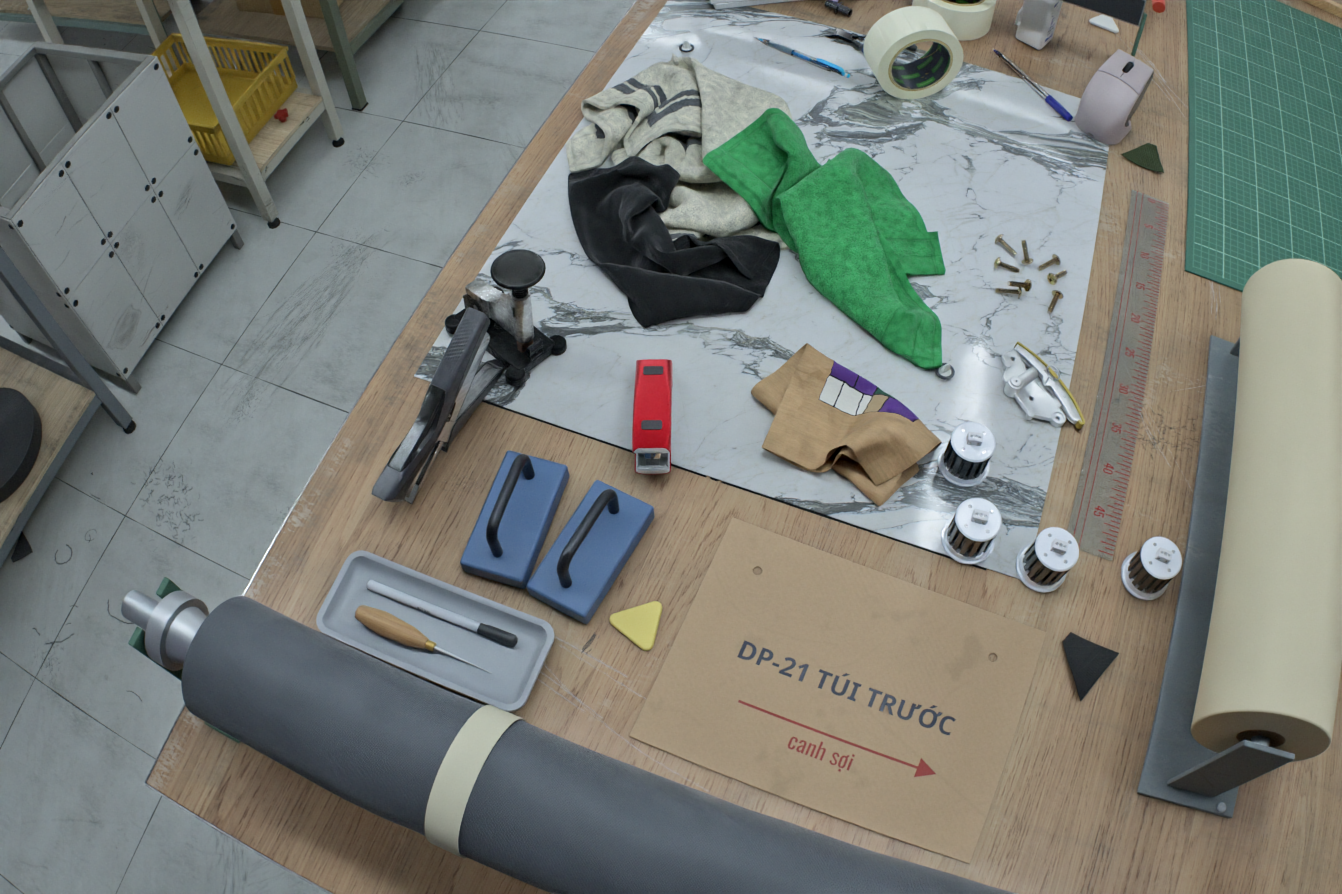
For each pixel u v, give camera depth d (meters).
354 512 0.921
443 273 1.065
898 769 0.791
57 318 1.824
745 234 1.076
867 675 0.834
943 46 1.151
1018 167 1.136
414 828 0.610
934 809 0.773
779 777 0.791
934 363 0.981
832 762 0.797
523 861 0.581
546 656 0.836
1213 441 0.938
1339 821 0.736
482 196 2.273
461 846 0.597
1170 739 0.787
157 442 1.954
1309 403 0.746
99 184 1.695
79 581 1.790
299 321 2.103
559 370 0.996
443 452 0.953
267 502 1.880
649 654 0.850
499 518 0.845
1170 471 0.928
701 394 0.979
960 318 1.022
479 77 2.499
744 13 1.289
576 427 0.962
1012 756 0.794
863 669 0.837
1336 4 1.354
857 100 1.194
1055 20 1.235
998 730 0.804
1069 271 1.054
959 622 0.856
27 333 2.017
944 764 0.792
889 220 1.070
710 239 1.073
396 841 0.766
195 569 1.806
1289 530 0.692
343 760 0.604
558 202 1.111
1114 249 1.073
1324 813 0.742
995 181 1.123
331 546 0.903
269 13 2.376
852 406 0.965
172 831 1.542
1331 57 1.294
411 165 2.336
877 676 0.833
